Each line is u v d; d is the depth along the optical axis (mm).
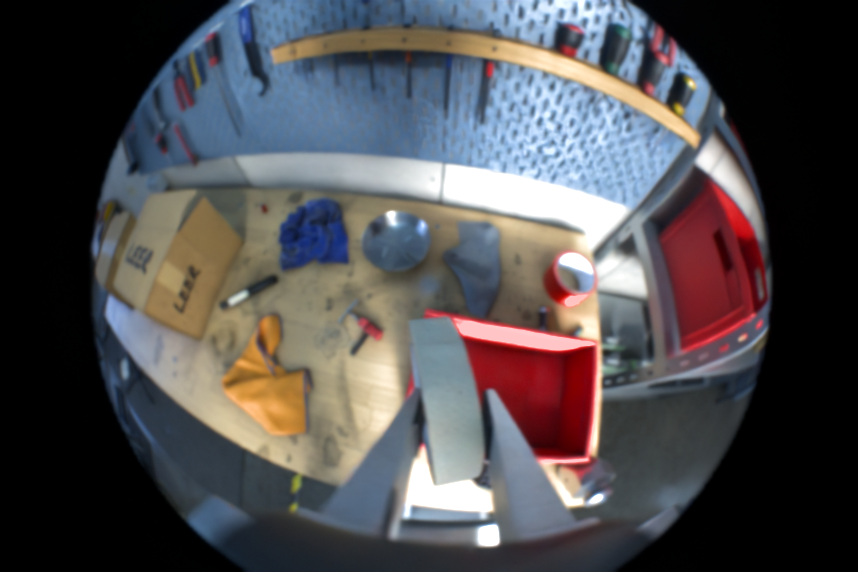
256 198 639
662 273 434
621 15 147
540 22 224
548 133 400
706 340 288
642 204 488
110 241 359
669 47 122
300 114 449
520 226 613
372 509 55
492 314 514
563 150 422
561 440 377
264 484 944
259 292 516
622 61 208
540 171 500
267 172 623
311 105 413
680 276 392
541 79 312
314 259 556
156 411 968
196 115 408
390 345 481
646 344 791
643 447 1047
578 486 278
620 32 163
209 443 982
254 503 873
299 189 680
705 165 306
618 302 869
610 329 822
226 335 469
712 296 289
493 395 125
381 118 436
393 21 261
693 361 275
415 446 105
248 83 348
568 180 483
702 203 317
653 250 460
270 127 462
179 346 443
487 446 102
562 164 468
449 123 427
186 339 453
